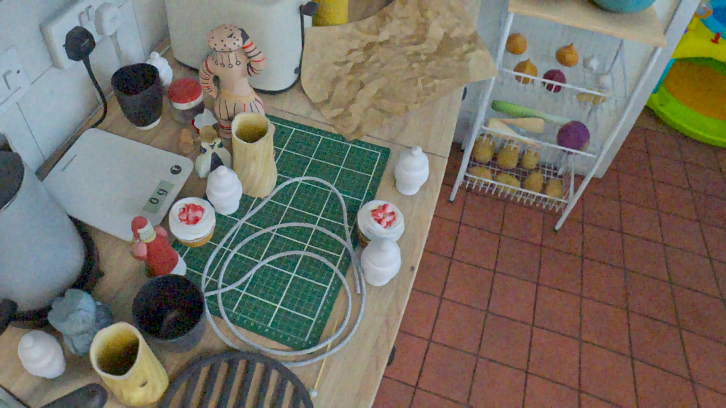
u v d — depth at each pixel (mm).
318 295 607
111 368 492
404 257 642
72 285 604
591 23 1124
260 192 732
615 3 1086
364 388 507
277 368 522
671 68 2036
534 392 1155
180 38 951
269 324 580
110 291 629
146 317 555
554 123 1510
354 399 498
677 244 1434
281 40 849
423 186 734
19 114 743
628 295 1327
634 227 1511
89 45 789
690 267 1366
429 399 1184
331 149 806
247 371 521
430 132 821
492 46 1581
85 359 552
